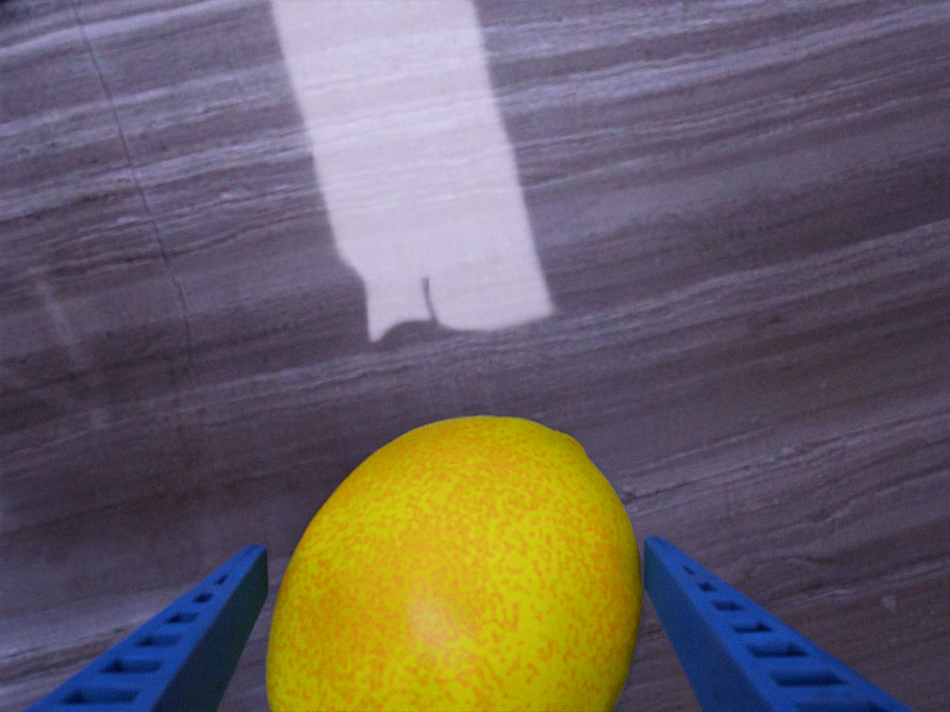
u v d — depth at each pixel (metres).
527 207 0.401
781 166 0.408
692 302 0.410
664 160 0.404
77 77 0.381
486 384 0.405
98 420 0.393
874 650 0.430
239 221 0.391
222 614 0.131
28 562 0.396
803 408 0.418
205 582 0.142
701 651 0.126
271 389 0.398
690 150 0.404
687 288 0.409
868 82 0.408
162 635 0.122
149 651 0.116
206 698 0.122
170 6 0.382
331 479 0.403
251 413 0.398
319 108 0.390
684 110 0.403
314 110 0.390
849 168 0.411
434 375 0.403
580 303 0.406
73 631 0.400
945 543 0.429
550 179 0.400
